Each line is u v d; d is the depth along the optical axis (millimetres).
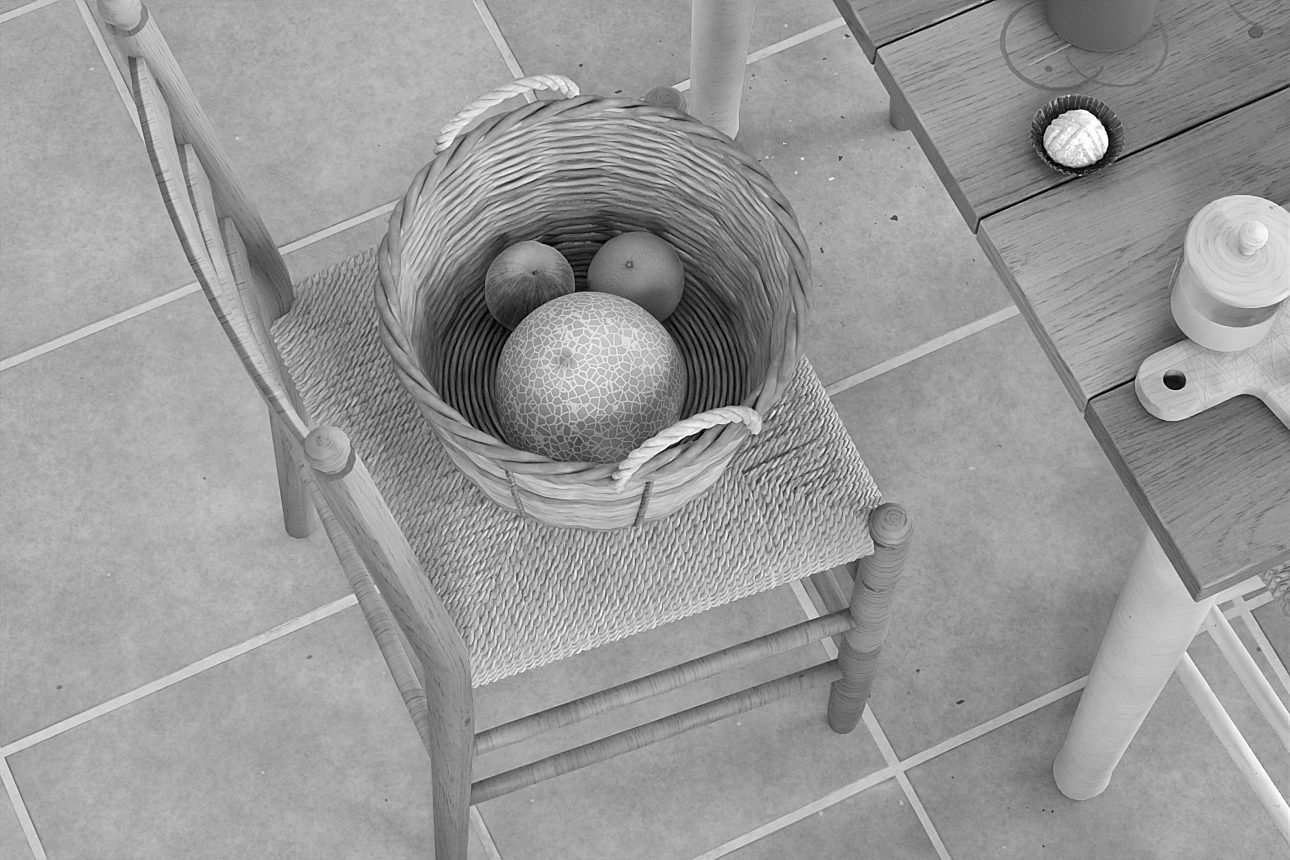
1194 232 2027
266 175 3020
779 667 2814
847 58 3088
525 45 3088
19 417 2906
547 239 2464
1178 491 2061
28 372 2926
